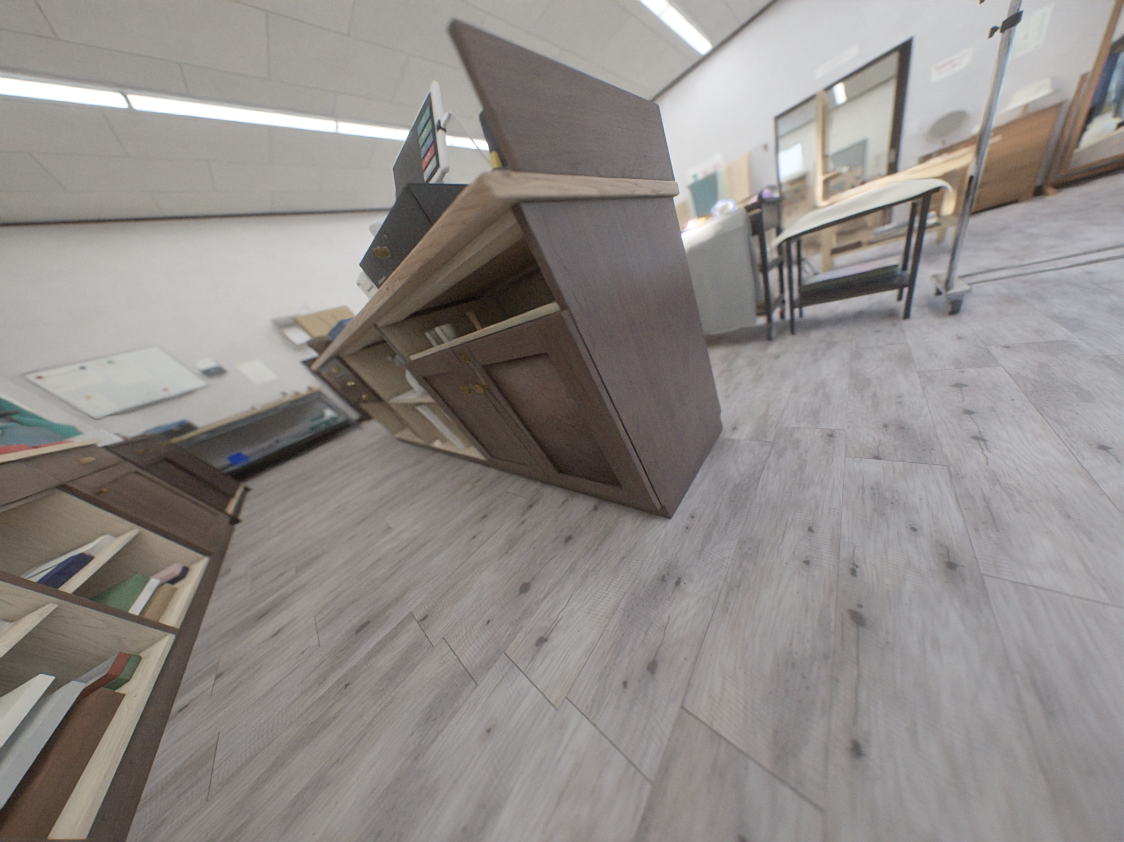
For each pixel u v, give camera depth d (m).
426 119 0.516
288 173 2.744
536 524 0.870
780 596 0.495
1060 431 0.593
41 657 0.714
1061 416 0.622
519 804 0.381
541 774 0.399
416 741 0.481
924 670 0.370
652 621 0.526
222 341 3.012
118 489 1.247
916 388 0.855
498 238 0.421
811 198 5.098
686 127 3.722
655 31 2.663
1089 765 0.282
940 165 1.741
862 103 6.502
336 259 3.642
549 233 0.390
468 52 0.292
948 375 0.859
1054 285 1.125
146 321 2.682
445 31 2.005
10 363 2.256
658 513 0.734
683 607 0.530
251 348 3.161
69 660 0.741
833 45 2.799
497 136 0.332
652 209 0.581
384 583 0.857
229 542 1.557
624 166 0.492
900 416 0.776
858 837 0.288
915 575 0.460
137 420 2.673
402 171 0.623
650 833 0.329
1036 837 0.262
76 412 2.459
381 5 1.731
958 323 1.107
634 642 0.505
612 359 0.508
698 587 0.553
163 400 2.770
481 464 1.383
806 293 1.482
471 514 1.034
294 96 2.067
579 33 2.398
